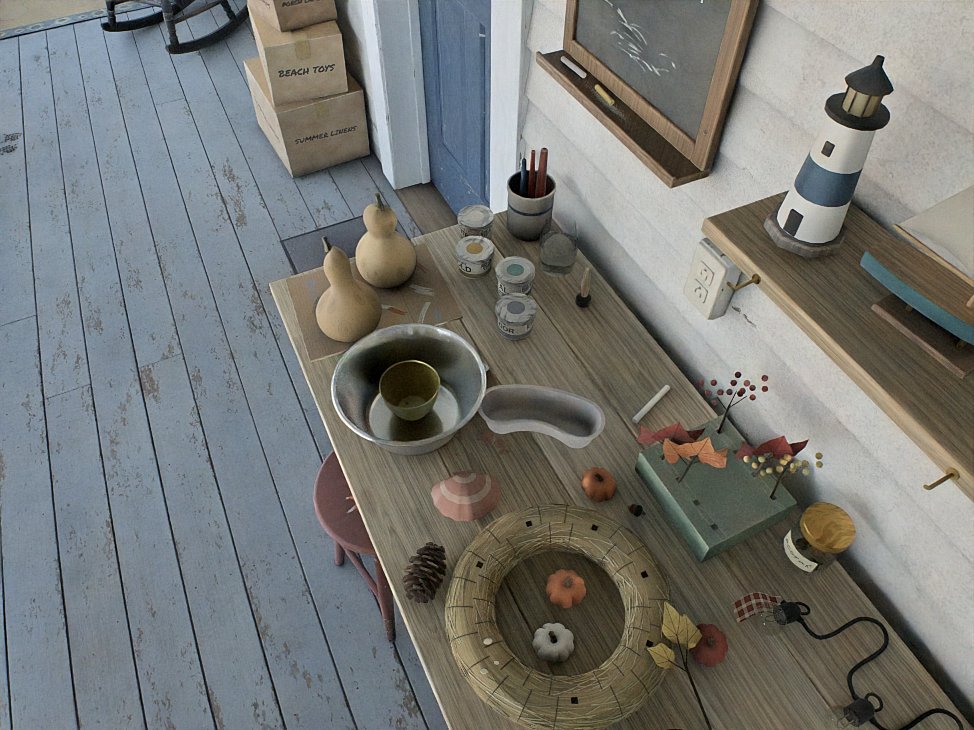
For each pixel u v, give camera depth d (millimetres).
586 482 1085
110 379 2214
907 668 935
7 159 2987
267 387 2196
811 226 744
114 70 3471
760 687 922
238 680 1640
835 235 758
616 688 877
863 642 958
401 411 1136
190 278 2507
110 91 3340
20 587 1777
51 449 2046
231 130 3112
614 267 1431
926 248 655
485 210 1469
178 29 3749
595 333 1324
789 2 812
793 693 917
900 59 712
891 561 985
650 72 1075
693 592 1006
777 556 1040
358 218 2705
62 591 1775
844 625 969
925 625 957
